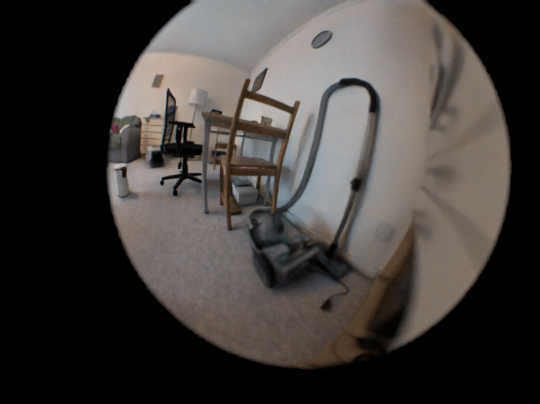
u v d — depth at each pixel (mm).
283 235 499
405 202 423
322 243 710
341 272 476
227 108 2338
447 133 145
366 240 531
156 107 1052
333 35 685
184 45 766
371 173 547
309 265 437
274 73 1365
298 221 877
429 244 107
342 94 662
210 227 595
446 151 147
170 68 940
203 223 597
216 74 1841
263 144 1367
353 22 532
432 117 242
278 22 912
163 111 1226
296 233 819
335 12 637
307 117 869
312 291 382
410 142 417
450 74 74
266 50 1566
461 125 83
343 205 645
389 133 485
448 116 135
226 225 680
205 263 344
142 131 784
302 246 444
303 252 433
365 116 568
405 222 411
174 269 201
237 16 655
